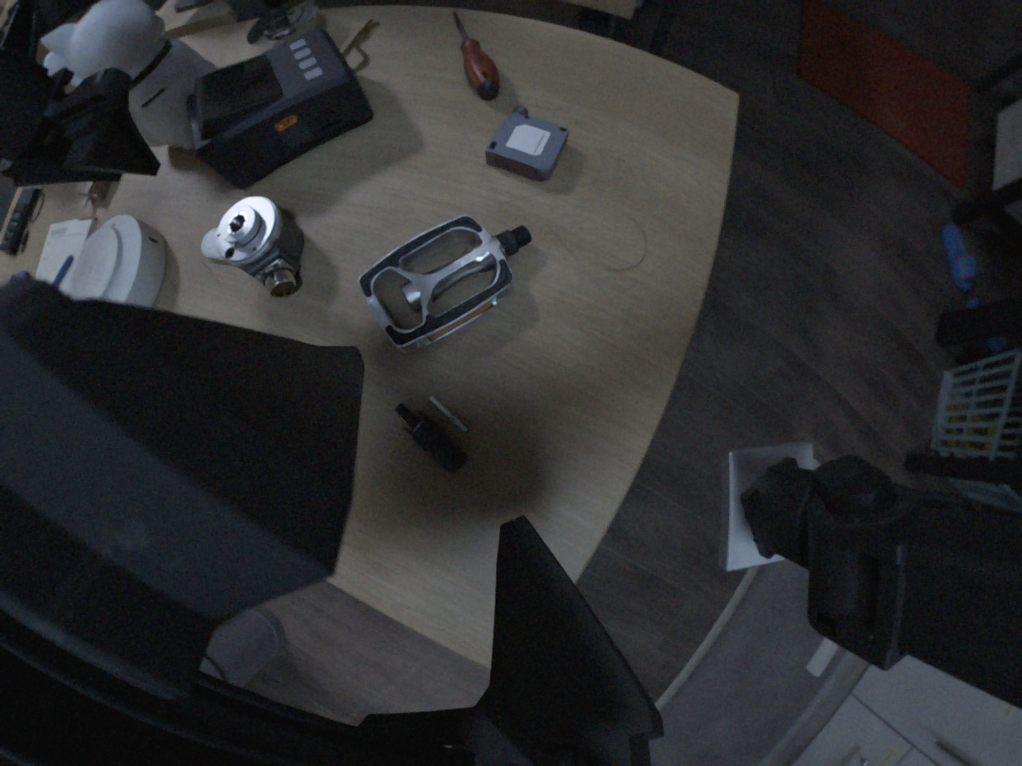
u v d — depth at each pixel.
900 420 0.496
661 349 0.212
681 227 0.193
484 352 0.251
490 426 0.255
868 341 0.525
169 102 0.240
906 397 0.476
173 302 0.329
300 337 0.291
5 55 0.068
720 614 0.786
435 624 0.280
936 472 0.378
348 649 1.145
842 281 0.537
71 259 0.372
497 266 0.224
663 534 0.836
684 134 0.175
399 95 0.243
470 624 0.272
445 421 0.264
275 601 1.210
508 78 0.213
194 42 0.303
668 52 0.589
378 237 0.264
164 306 0.334
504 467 0.255
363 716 1.158
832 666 0.619
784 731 0.681
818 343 0.611
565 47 0.189
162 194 0.327
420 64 0.232
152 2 0.240
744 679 0.754
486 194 0.236
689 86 0.160
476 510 0.263
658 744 0.854
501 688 0.099
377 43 0.239
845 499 0.088
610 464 0.232
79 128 0.116
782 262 0.621
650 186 0.196
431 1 0.234
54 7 0.068
